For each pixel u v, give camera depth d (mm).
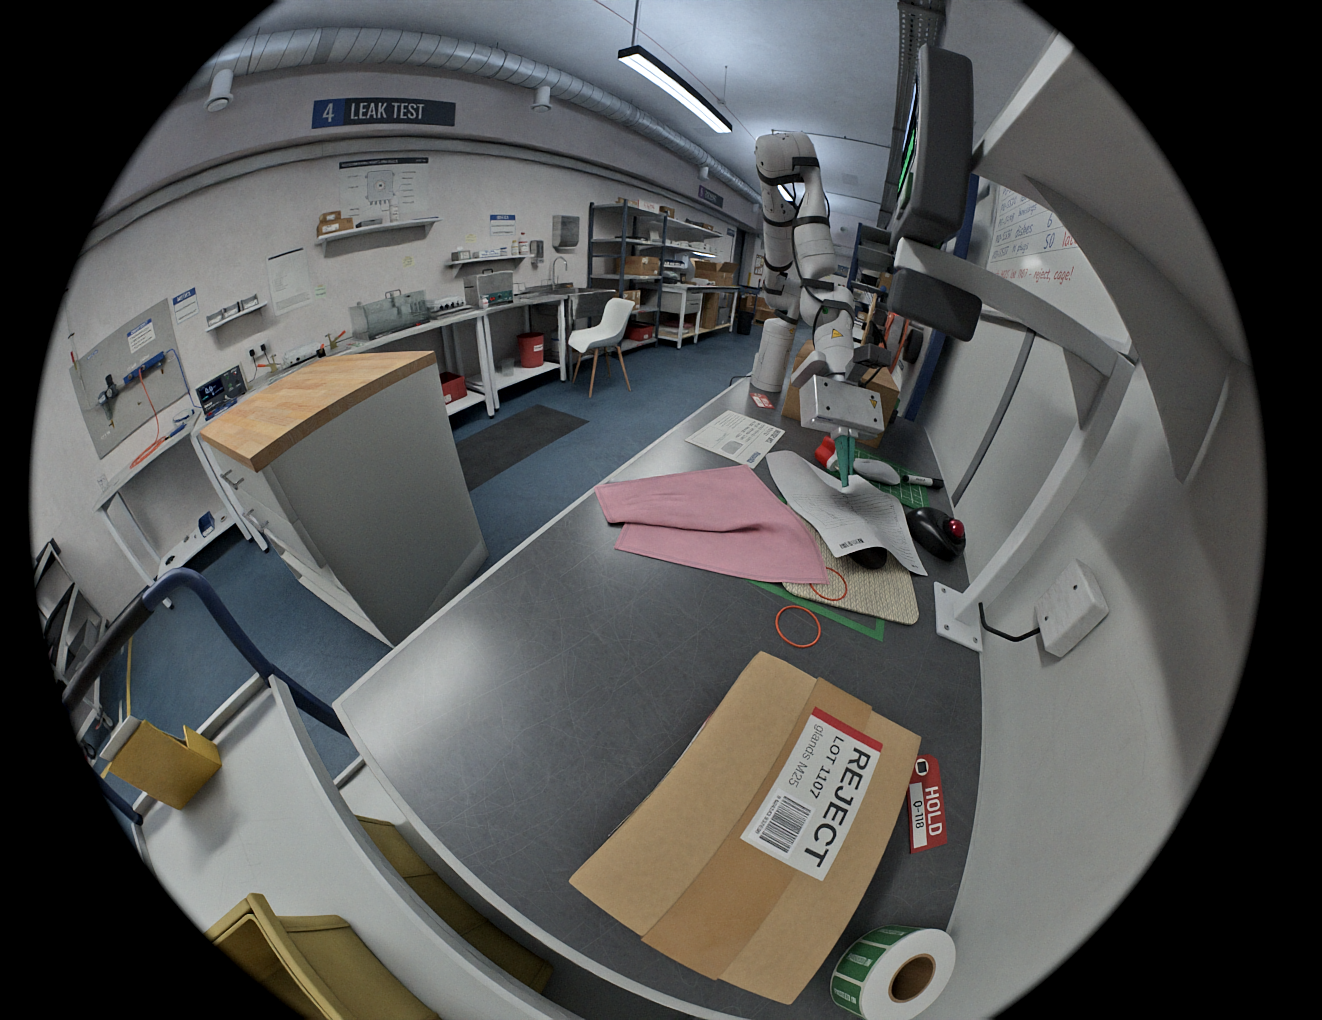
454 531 1212
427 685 268
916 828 165
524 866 160
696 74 1564
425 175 1563
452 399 2351
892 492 581
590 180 2833
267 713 208
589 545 438
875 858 107
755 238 7335
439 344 2459
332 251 1343
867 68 888
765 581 405
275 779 156
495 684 283
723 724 187
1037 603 226
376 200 1391
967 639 319
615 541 447
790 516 499
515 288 2850
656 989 84
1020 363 402
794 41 867
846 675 306
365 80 637
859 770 155
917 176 122
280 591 1101
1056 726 139
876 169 2652
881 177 2837
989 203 485
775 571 415
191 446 923
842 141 2246
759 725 187
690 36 1026
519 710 267
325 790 170
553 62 1341
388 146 1169
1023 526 255
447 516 1157
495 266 2548
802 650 332
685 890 108
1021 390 399
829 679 303
